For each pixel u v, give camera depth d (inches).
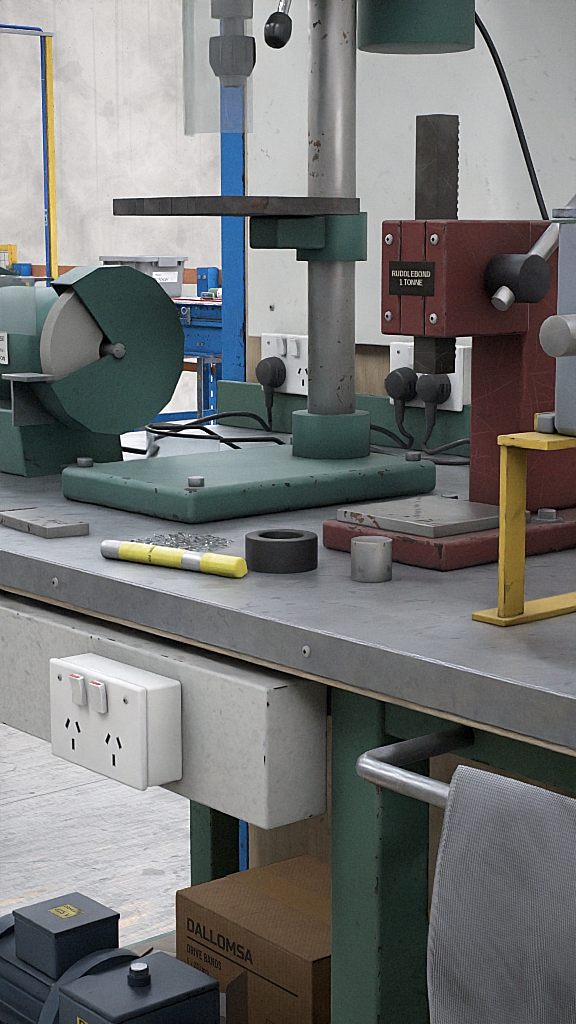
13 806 139.01
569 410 43.15
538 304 55.02
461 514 53.81
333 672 43.73
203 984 69.38
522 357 54.93
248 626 46.19
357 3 69.14
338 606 46.83
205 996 69.31
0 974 74.14
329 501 63.86
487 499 56.68
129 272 70.03
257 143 87.67
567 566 52.41
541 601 46.49
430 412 78.13
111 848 129.45
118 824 134.72
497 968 36.47
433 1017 37.86
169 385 72.04
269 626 45.51
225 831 91.52
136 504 62.04
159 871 124.76
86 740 49.41
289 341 85.73
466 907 36.94
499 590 44.44
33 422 69.93
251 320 89.54
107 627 52.27
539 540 54.05
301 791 46.55
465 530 52.66
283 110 85.88
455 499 56.86
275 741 45.71
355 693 45.68
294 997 74.55
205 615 47.60
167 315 71.53
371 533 53.59
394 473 65.83
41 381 69.75
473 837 36.88
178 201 61.80
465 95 76.53
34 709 54.32
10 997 73.23
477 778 37.20
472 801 37.07
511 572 44.41
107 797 141.18
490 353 55.89
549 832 35.43
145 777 47.60
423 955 47.31
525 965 36.00
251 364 91.10
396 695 42.03
